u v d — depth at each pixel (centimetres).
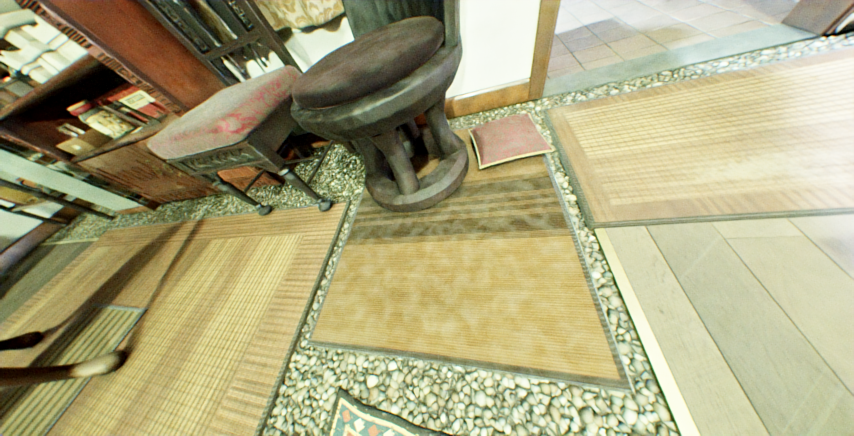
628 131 66.0
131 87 93.7
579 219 55.7
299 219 89.4
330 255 73.0
